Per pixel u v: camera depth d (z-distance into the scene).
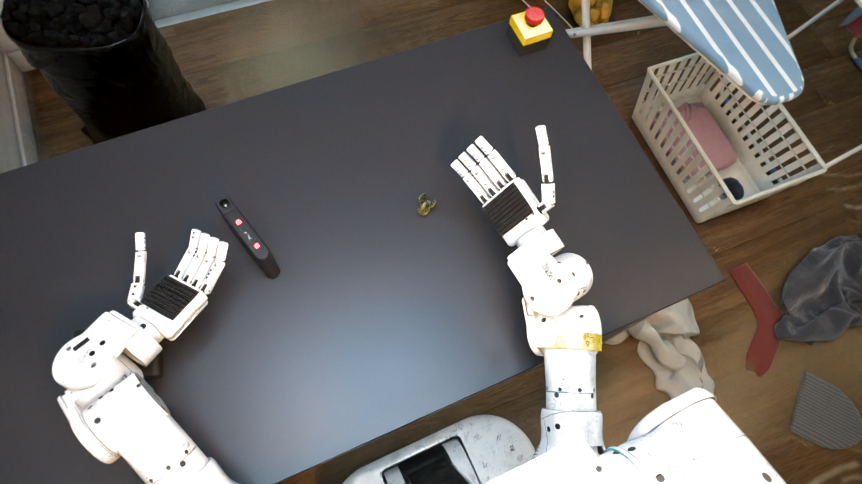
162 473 0.718
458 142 1.106
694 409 0.573
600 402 1.742
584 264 0.862
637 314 1.003
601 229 1.059
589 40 1.639
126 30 1.463
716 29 1.131
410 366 0.940
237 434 0.882
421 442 1.305
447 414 1.696
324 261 0.996
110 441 0.705
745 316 1.881
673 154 1.960
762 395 1.787
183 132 1.070
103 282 0.954
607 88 2.186
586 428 0.808
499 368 0.950
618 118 1.155
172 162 1.045
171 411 0.887
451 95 1.145
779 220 2.026
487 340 0.966
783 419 1.764
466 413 1.701
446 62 1.175
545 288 0.821
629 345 1.815
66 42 1.423
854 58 2.321
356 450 1.640
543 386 1.747
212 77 2.072
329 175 1.059
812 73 2.291
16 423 0.864
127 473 0.850
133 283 0.870
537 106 1.151
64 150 1.922
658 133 2.067
